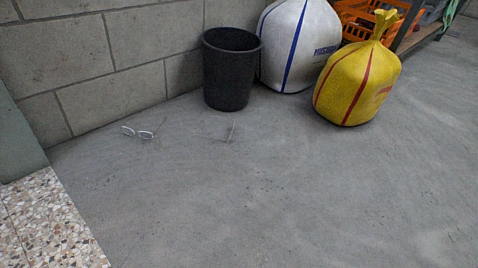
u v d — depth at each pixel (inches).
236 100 45.33
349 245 30.82
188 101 48.02
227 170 37.10
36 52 29.25
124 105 41.42
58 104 34.01
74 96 34.93
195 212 31.68
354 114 44.61
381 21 40.09
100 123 40.06
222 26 47.21
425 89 62.59
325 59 49.94
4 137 28.57
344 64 41.91
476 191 39.73
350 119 45.46
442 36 89.22
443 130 50.70
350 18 66.60
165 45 40.80
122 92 39.87
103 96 37.96
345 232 32.02
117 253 27.15
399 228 33.33
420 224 34.15
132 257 27.03
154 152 37.98
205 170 36.63
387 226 33.34
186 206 32.14
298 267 28.26
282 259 28.70
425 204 36.70
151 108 45.30
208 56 40.97
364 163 41.36
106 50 34.65
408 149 45.20
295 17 43.42
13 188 31.24
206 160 38.01
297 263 28.56
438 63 75.52
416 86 63.22
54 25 29.08
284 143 42.64
